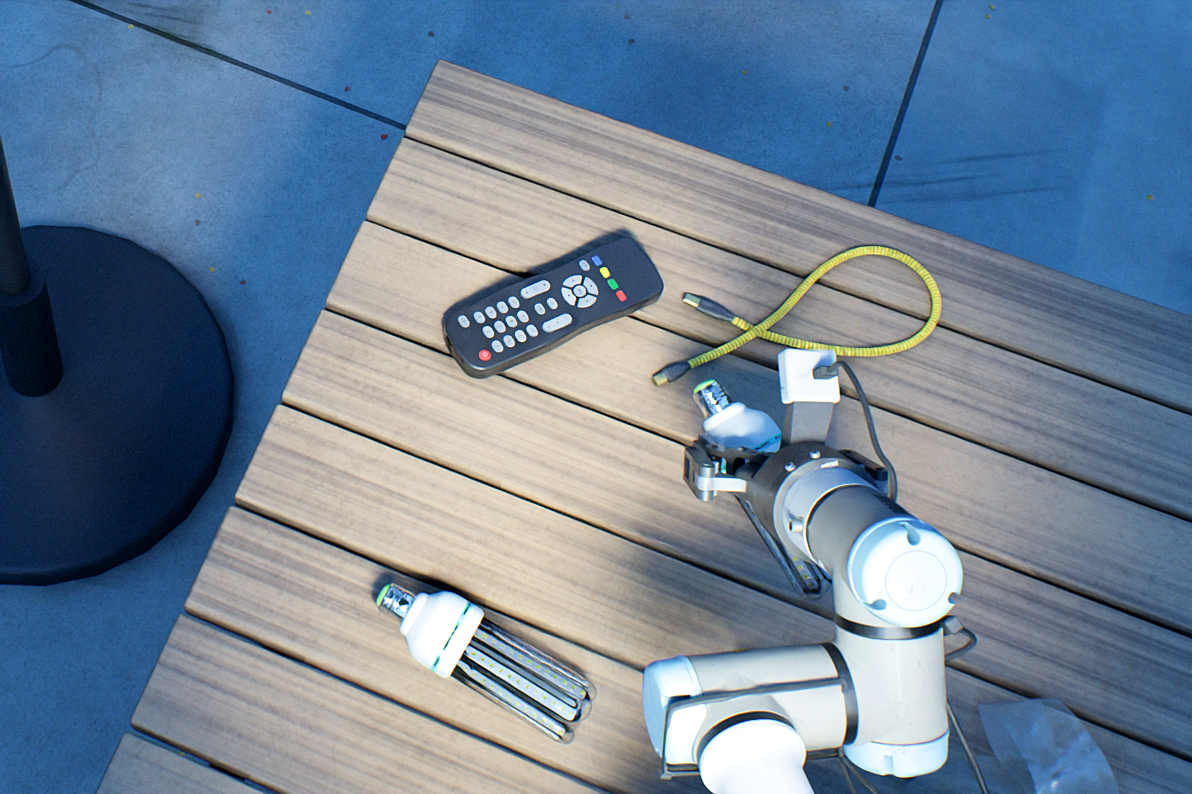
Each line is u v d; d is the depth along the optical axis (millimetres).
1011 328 1550
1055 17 2649
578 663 1379
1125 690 1379
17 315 1987
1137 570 1432
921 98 2563
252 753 1336
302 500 1447
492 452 1474
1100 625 1407
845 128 2531
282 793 1335
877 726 1065
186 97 2534
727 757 1030
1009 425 1499
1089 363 1533
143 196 2442
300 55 2579
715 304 1545
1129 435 1497
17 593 2132
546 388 1514
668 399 1504
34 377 2131
